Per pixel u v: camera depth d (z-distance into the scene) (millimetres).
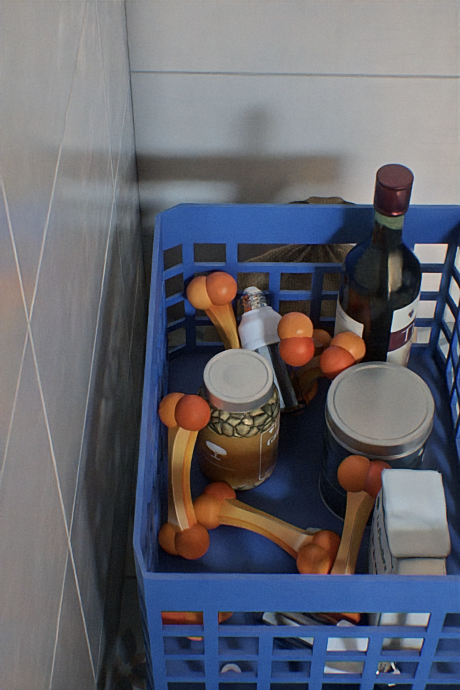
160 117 1367
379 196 1027
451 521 1147
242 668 1048
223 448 1114
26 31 714
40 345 783
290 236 1153
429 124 1365
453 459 1194
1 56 645
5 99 657
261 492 1168
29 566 758
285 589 875
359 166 1415
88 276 1011
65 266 883
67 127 880
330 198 1273
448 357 1238
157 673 981
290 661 1052
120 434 1293
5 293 667
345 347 1108
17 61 689
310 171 1422
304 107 1352
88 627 1055
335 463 1095
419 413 1063
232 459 1123
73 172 914
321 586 871
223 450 1116
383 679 985
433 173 1420
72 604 953
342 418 1060
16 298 699
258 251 1525
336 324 1158
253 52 1298
